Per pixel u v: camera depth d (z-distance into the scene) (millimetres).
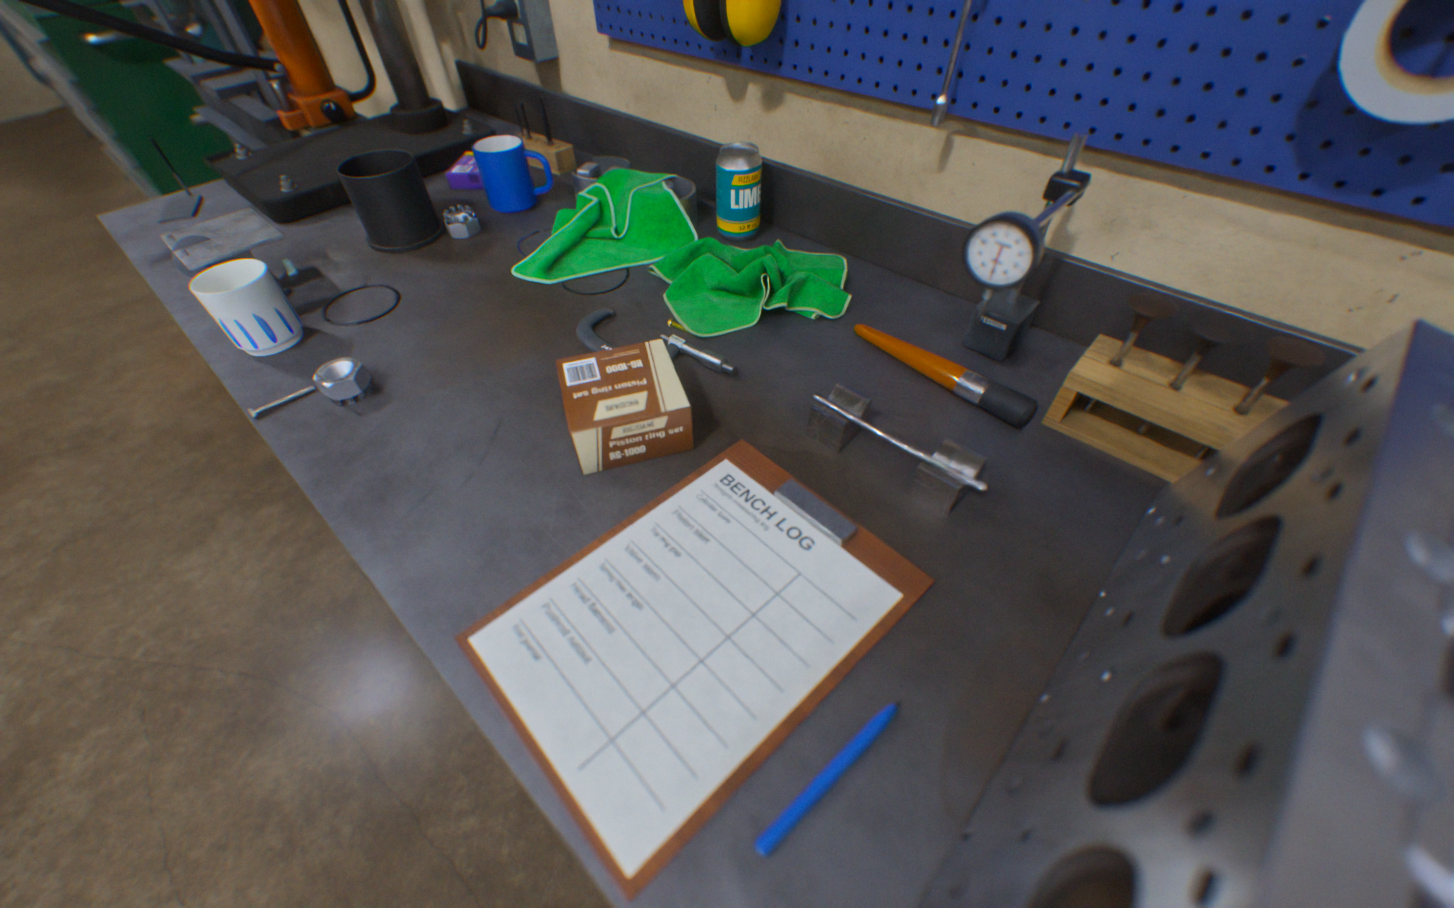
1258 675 236
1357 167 468
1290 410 409
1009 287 484
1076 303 664
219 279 695
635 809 371
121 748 1272
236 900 1083
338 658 1397
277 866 1117
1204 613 336
